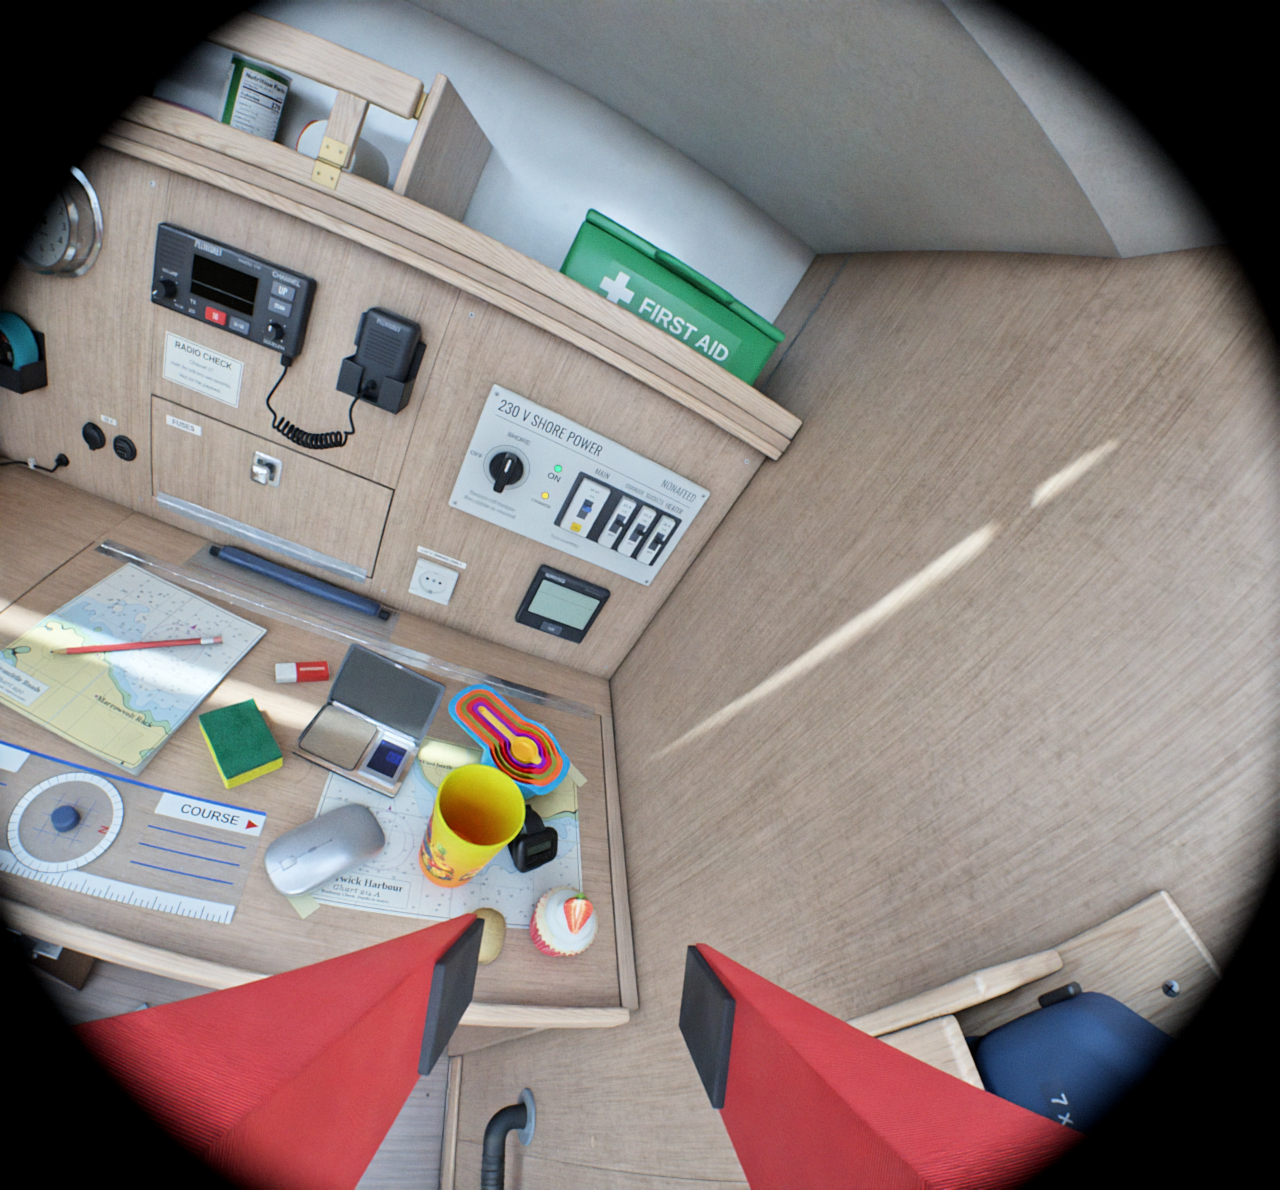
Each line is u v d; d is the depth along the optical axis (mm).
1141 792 162
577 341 453
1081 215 218
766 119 355
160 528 524
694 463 579
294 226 370
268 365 446
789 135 361
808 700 386
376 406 457
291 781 413
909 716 295
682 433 554
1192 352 179
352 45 413
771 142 392
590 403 522
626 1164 329
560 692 715
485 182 545
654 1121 329
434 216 367
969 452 313
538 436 529
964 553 295
